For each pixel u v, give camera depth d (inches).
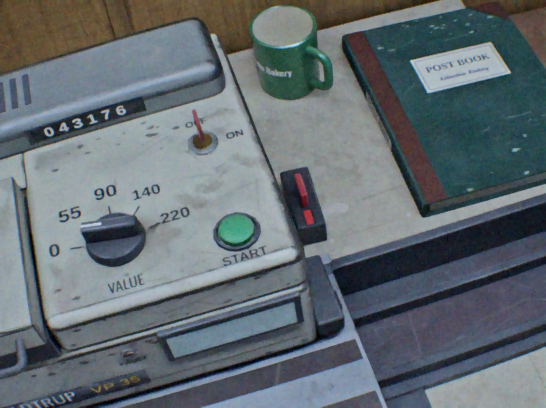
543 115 37.16
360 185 37.21
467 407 30.31
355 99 40.41
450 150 36.51
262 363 29.15
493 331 31.60
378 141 38.64
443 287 32.18
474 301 32.51
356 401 27.82
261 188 25.95
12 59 39.83
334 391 28.19
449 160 36.17
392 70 39.88
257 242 24.75
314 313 27.57
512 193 36.01
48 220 26.14
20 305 23.31
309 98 40.78
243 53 43.27
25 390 26.17
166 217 25.65
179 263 24.60
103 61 28.41
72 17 38.97
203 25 29.24
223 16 41.59
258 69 40.18
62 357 25.24
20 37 38.94
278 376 28.72
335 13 43.46
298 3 42.25
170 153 27.25
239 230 24.74
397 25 41.81
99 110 27.49
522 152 35.99
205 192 26.11
